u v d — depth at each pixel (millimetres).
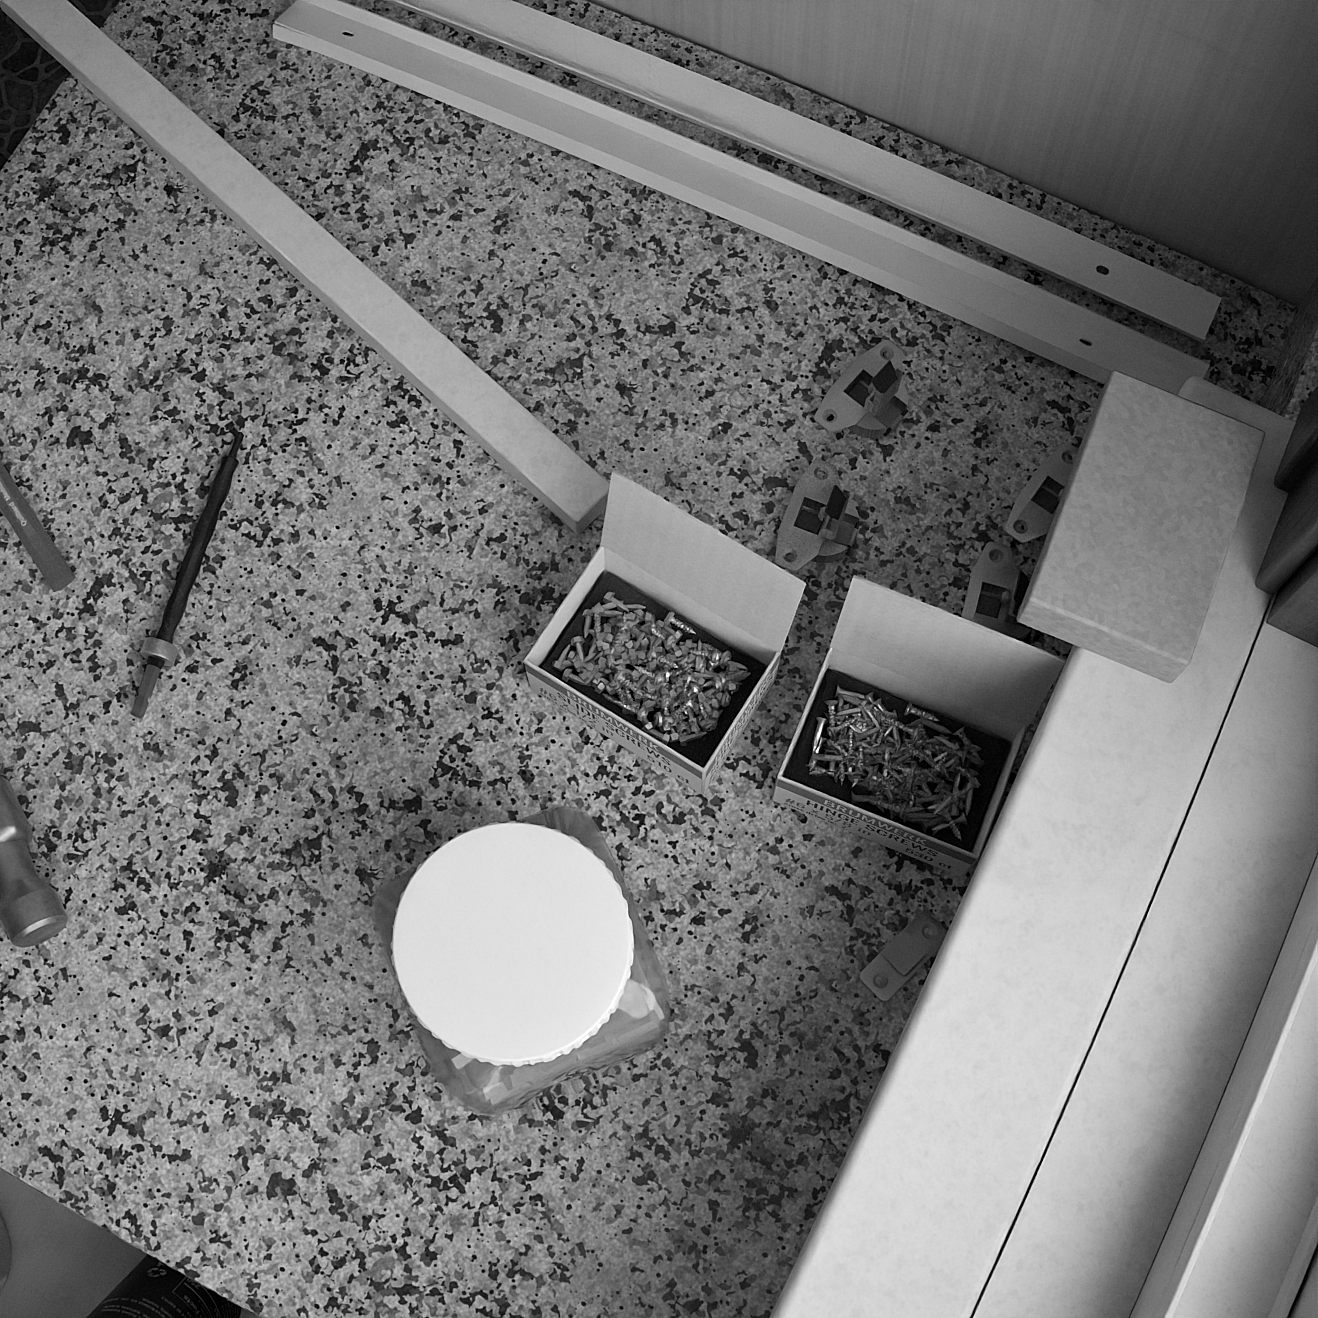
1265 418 786
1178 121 857
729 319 932
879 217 950
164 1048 822
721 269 940
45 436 911
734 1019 829
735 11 945
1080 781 738
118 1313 916
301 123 966
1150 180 910
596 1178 807
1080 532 737
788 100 971
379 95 971
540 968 688
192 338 927
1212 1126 692
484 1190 805
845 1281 679
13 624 881
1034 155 939
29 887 818
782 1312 676
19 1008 826
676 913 843
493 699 872
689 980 834
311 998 830
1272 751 742
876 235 941
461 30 982
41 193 953
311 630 882
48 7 967
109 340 927
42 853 848
